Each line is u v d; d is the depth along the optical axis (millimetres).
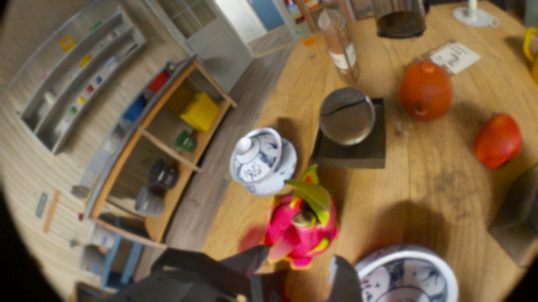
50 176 450
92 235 541
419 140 179
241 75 2847
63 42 623
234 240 207
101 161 1014
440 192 122
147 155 1510
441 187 125
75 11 701
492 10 188
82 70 812
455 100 174
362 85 306
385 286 61
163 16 1674
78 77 801
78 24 793
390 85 268
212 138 1904
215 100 2489
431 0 949
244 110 1962
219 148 1689
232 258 53
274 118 375
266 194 233
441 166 140
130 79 1423
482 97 143
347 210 174
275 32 3771
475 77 165
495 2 530
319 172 233
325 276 124
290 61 535
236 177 237
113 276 541
